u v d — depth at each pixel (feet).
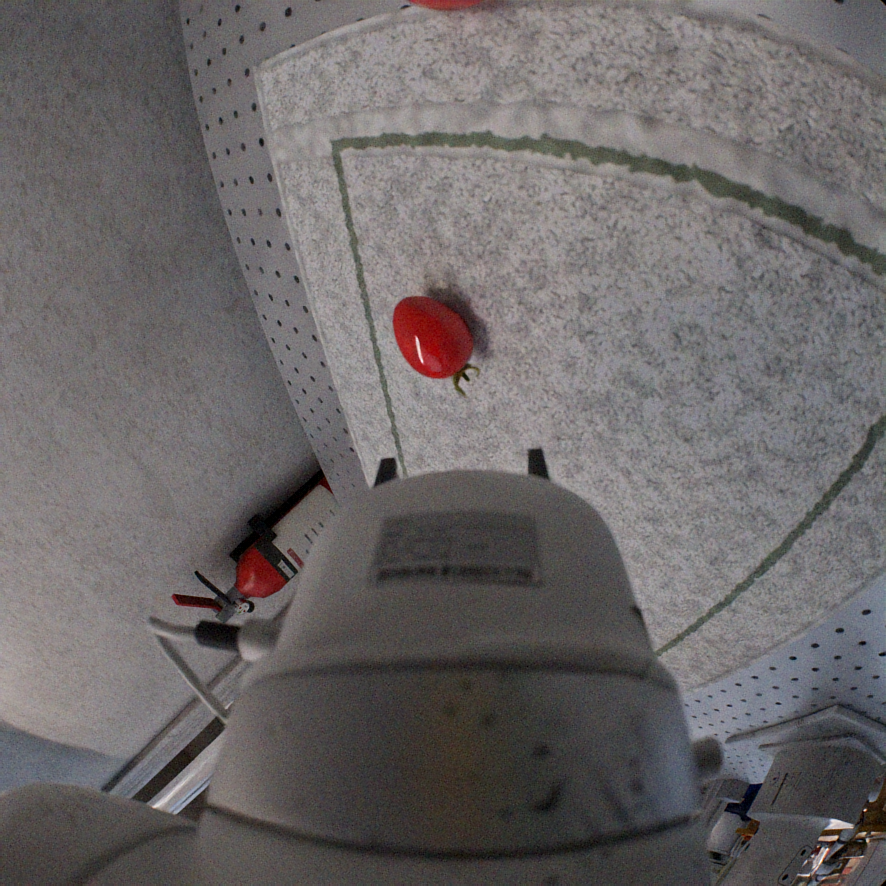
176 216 1.077
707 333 0.381
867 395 0.263
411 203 0.524
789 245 0.255
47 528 1.062
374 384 0.916
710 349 0.389
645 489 0.591
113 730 1.545
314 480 2.331
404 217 0.550
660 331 0.422
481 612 0.187
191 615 1.907
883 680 0.362
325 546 0.270
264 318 1.110
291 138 0.556
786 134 0.185
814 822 0.350
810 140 0.170
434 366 0.579
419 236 0.559
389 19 0.314
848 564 0.368
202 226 1.179
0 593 0.872
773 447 0.394
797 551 0.435
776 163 0.213
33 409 0.904
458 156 0.429
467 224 0.496
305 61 0.418
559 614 0.187
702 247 0.325
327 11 0.339
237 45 0.449
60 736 1.164
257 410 1.798
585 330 0.492
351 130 0.484
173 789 1.427
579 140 0.330
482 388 0.695
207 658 2.132
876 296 0.205
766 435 0.393
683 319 0.392
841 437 0.312
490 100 0.350
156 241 1.065
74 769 1.240
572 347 0.523
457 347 0.570
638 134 0.288
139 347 1.196
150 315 1.180
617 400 0.528
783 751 0.664
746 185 0.250
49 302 0.827
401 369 0.812
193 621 1.934
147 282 1.112
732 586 0.571
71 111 0.533
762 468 0.421
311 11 0.346
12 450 0.863
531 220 0.436
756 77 0.164
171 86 0.759
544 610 0.188
